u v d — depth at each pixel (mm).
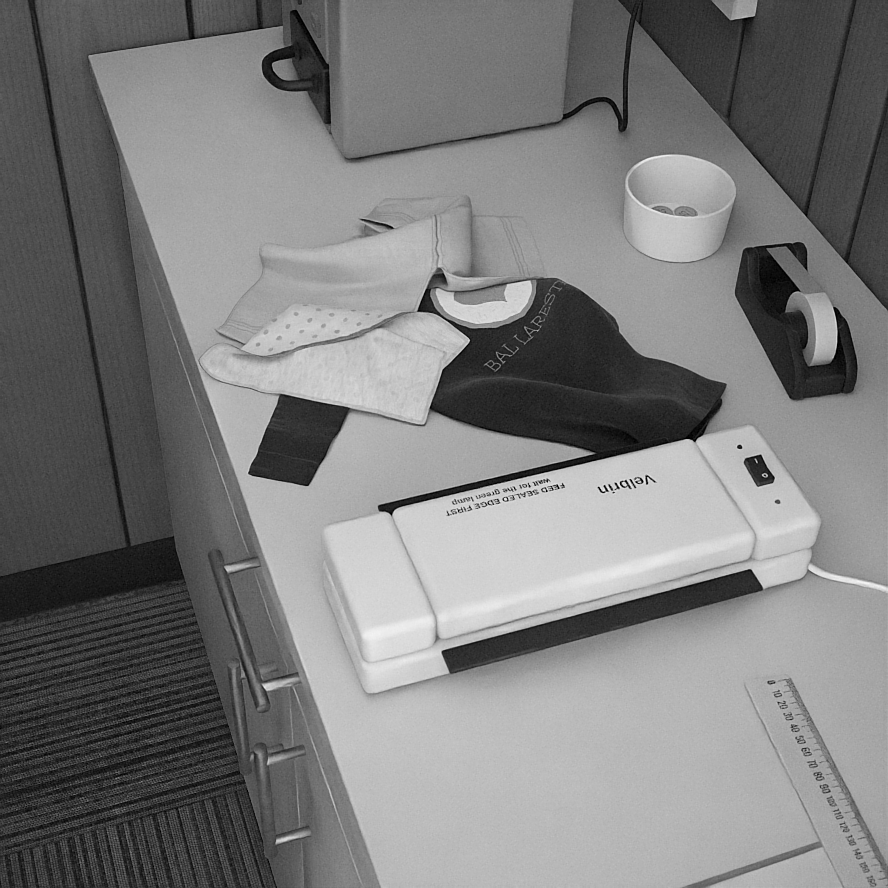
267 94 1635
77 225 1836
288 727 1383
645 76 1679
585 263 1435
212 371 1306
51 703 2151
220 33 1729
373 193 1509
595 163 1555
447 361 1313
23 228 1814
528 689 1080
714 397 1284
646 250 1440
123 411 2057
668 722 1063
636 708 1070
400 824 1000
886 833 1003
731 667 1098
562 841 993
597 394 1248
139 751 2097
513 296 1350
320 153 1557
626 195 1432
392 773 1028
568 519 1097
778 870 979
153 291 1710
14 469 2061
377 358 1301
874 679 1093
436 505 1104
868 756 1046
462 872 976
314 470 1227
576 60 1700
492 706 1069
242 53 1695
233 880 1960
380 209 1464
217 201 1493
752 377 1324
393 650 1036
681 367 1310
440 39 1476
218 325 1359
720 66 1604
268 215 1479
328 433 1255
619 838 996
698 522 1097
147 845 1994
